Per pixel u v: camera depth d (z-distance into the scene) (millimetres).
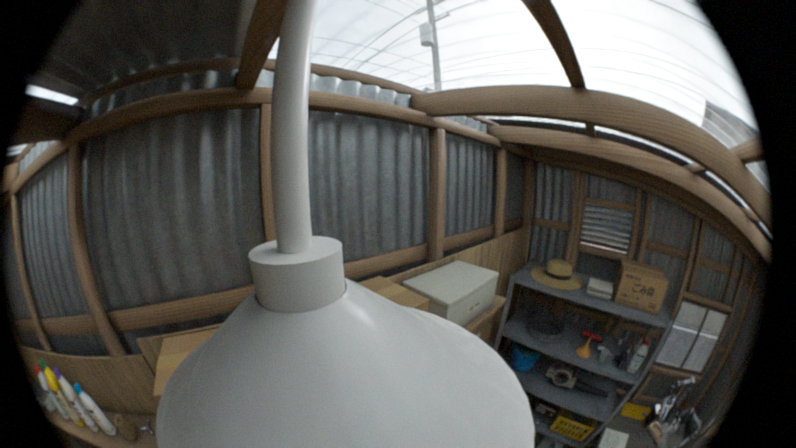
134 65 179
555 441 1051
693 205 393
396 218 836
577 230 1261
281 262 78
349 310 90
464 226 1123
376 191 755
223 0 170
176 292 425
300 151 82
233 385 60
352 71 628
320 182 647
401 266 906
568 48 214
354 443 54
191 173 416
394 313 111
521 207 1636
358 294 103
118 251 293
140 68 214
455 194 1030
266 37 191
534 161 1498
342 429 56
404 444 57
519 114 495
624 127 269
